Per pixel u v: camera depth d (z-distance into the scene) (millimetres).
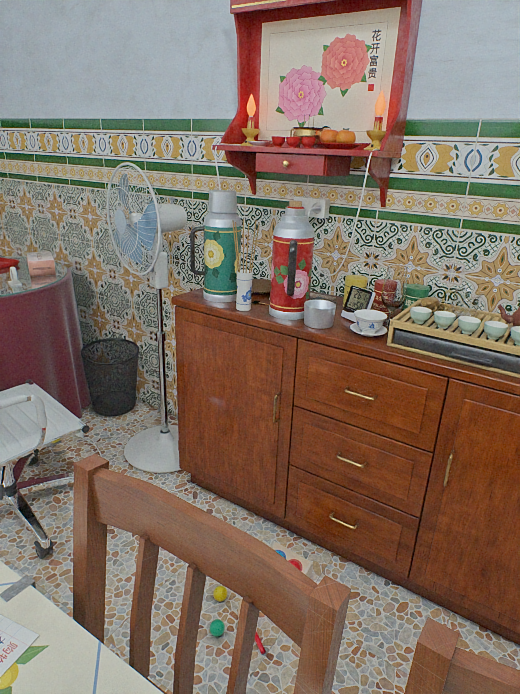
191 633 637
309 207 1773
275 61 1708
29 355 2131
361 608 1537
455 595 1455
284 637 1435
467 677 428
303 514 1699
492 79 1393
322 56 1613
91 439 2357
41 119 2505
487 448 1265
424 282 1660
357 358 1404
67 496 1969
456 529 1384
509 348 1203
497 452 1253
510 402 1203
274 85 1736
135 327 2574
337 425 1512
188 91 1972
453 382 1268
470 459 1299
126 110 2183
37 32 2350
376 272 1745
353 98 1598
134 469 2152
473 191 1496
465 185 1503
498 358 1230
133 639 679
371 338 1432
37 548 1643
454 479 1342
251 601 564
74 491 675
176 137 2062
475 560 1379
